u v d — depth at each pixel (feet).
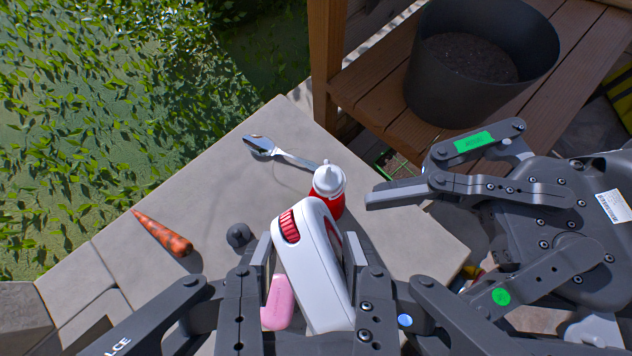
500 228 0.447
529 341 0.374
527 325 3.736
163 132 5.286
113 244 1.577
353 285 0.366
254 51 6.139
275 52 6.109
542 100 1.923
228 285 0.305
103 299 1.455
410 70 1.722
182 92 5.538
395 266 1.486
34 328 1.301
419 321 0.309
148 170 4.947
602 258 0.374
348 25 1.871
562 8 2.317
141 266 1.521
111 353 0.216
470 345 0.237
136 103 5.603
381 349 0.206
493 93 1.403
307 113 3.531
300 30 6.387
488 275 0.475
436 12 1.705
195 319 0.302
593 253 0.378
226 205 1.658
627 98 4.842
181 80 5.834
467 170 1.713
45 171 4.957
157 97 5.655
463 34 1.863
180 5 6.824
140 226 1.617
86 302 1.451
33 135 5.337
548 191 0.419
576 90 1.951
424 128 1.851
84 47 6.339
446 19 1.789
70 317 1.424
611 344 0.375
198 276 0.322
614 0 2.259
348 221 1.597
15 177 4.959
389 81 2.032
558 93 1.944
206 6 5.614
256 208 1.645
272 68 5.909
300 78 5.503
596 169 0.444
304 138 1.843
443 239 1.539
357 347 0.207
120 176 4.911
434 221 1.587
